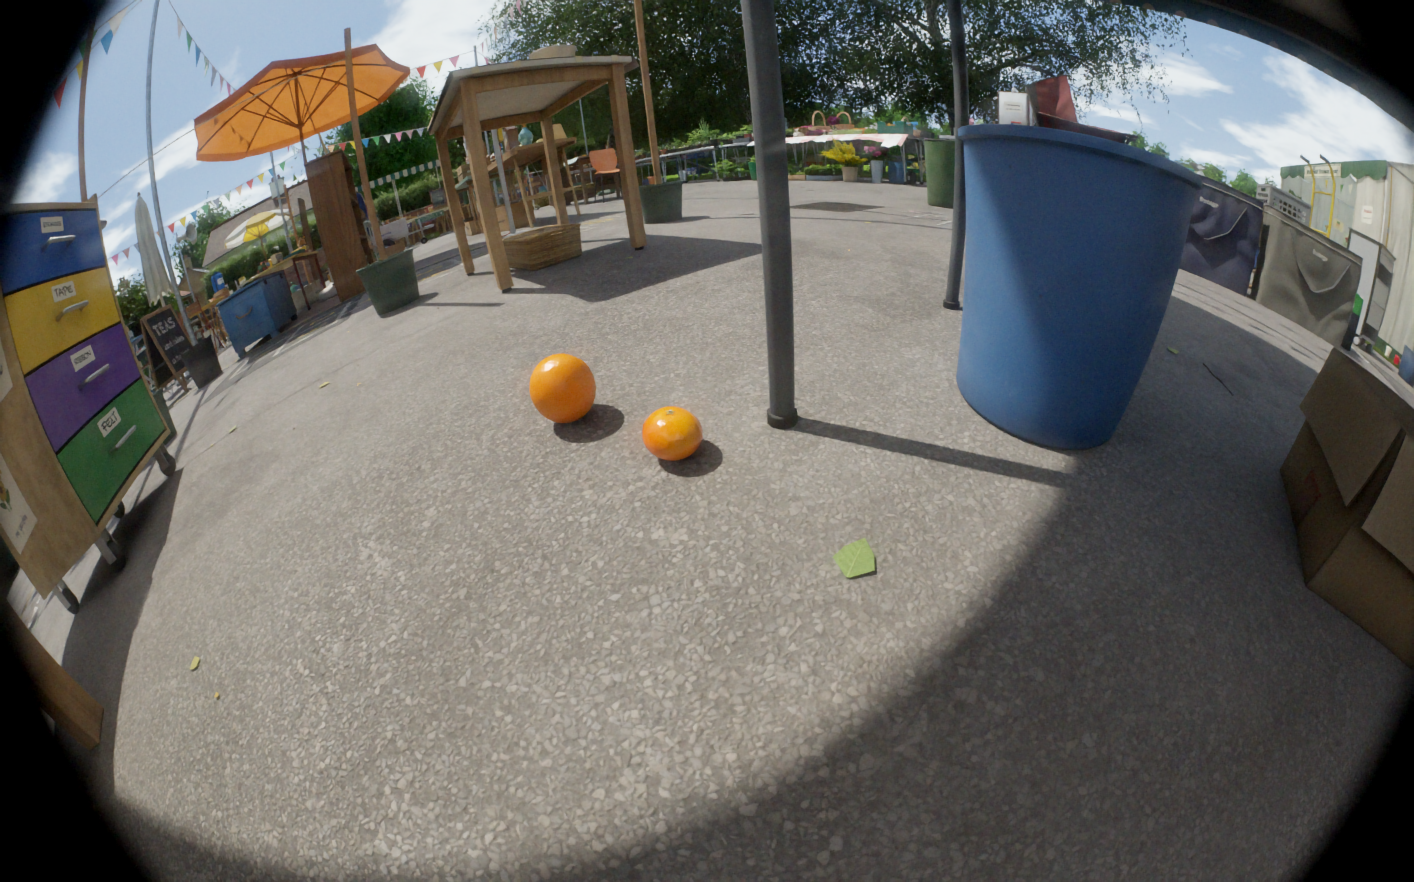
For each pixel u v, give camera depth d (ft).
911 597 0.867
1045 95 4.676
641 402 1.716
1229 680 0.369
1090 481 1.053
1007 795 0.440
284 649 0.685
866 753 0.588
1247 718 0.259
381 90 8.873
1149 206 0.653
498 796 0.518
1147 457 1.077
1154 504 0.901
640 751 0.629
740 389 1.733
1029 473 1.137
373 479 1.401
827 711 0.675
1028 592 0.803
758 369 1.867
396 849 0.350
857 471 1.254
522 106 4.409
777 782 0.565
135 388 1.090
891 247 3.954
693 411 1.623
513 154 8.990
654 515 1.178
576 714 0.693
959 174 1.918
